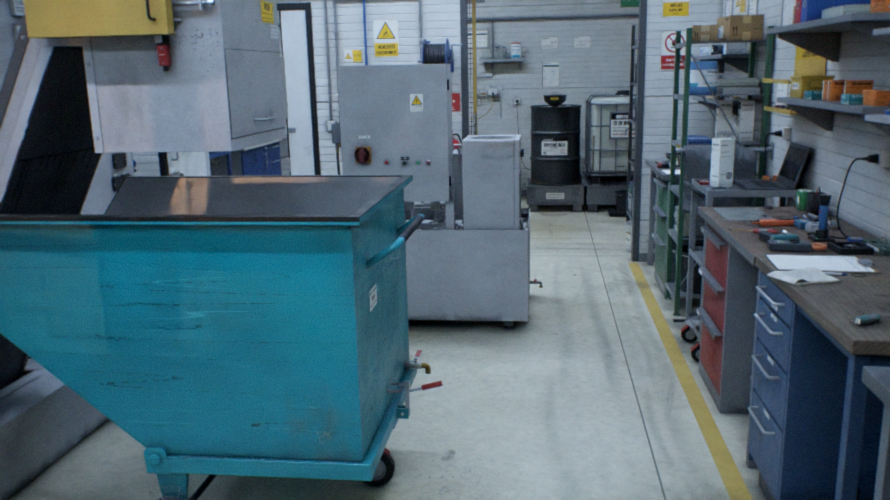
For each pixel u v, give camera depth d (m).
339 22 6.391
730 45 5.127
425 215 5.552
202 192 3.362
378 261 2.571
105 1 2.448
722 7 6.025
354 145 4.690
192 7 2.497
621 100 8.545
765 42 4.802
